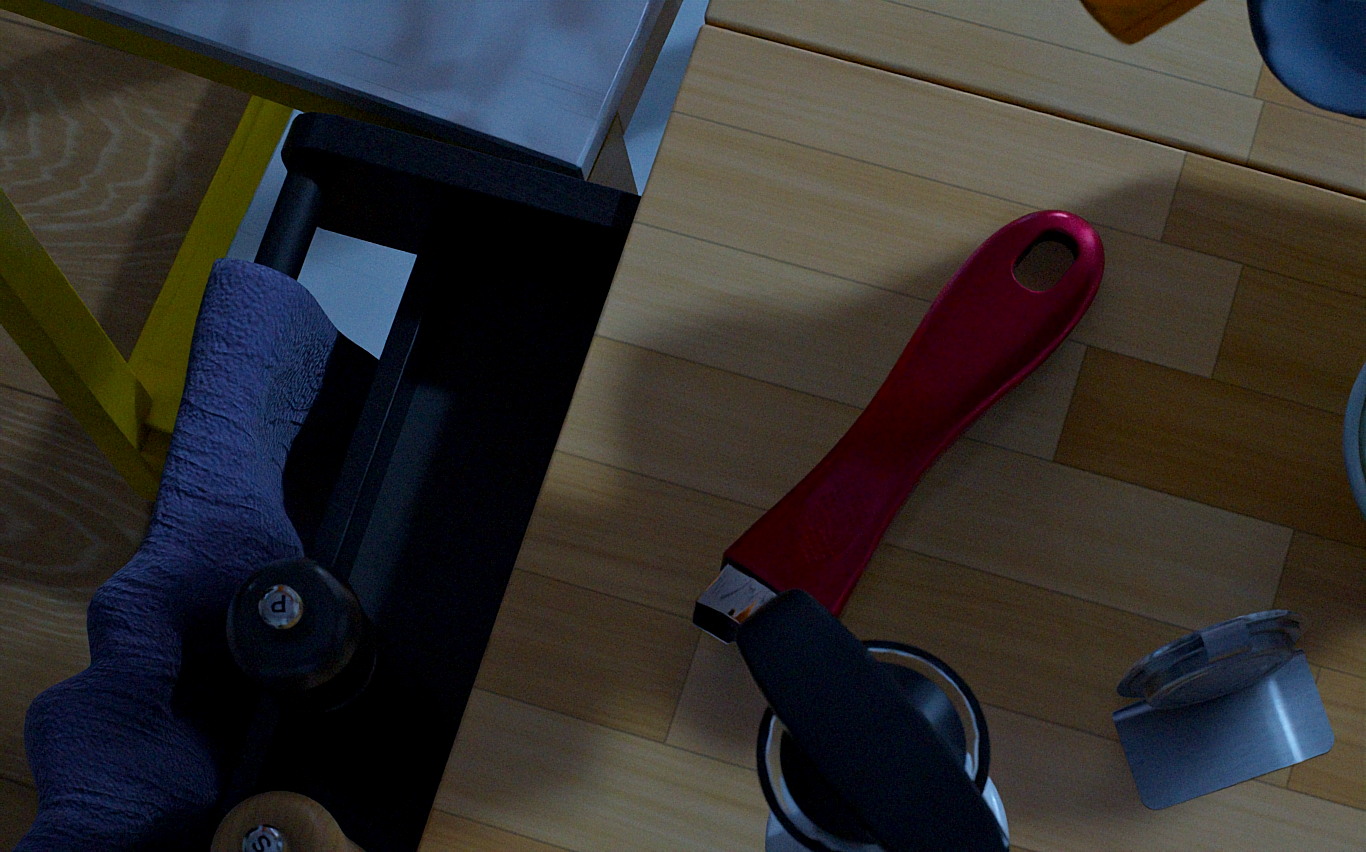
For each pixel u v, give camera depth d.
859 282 1.111
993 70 1.130
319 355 1.206
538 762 1.072
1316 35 0.900
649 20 1.199
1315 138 1.114
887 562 1.082
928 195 1.119
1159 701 1.027
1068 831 1.051
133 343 2.103
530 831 1.065
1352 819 1.045
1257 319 1.097
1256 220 1.107
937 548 1.082
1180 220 1.109
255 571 1.032
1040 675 1.067
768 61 1.138
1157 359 1.095
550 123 1.184
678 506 1.093
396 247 1.235
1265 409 1.087
